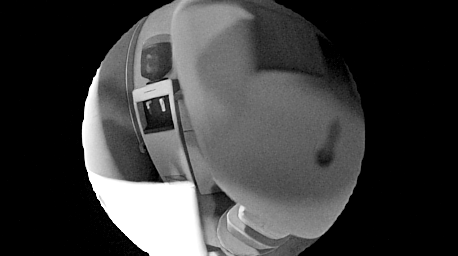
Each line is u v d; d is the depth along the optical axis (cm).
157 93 57.2
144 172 86.8
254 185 11.7
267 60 9.5
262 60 9.2
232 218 38.0
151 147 72.4
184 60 9.6
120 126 57.2
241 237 38.2
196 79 10.6
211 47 8.2
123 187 6.5
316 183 6.3
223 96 11.2
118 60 34.4
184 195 7.4
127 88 62.0
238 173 13.2
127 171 58.0
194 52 8.7
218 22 6.3
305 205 6.8
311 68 9.4
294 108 7.7
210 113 12.7
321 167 6.4
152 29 47.9
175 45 9.0
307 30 5.0
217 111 12.4
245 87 10.1
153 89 55.2
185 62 9.7
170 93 60.1
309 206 6.5
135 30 28.3
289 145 8.5
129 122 71.8
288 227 10.3
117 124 52.9
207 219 72.0
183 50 8.8
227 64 9.2
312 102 6.1
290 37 7.7
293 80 6.9
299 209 7.4
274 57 9.6
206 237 55.8
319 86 5.4
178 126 72.4
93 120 22.2
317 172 6.5
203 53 8.7
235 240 43.1
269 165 9.9
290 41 8.1
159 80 60.5
